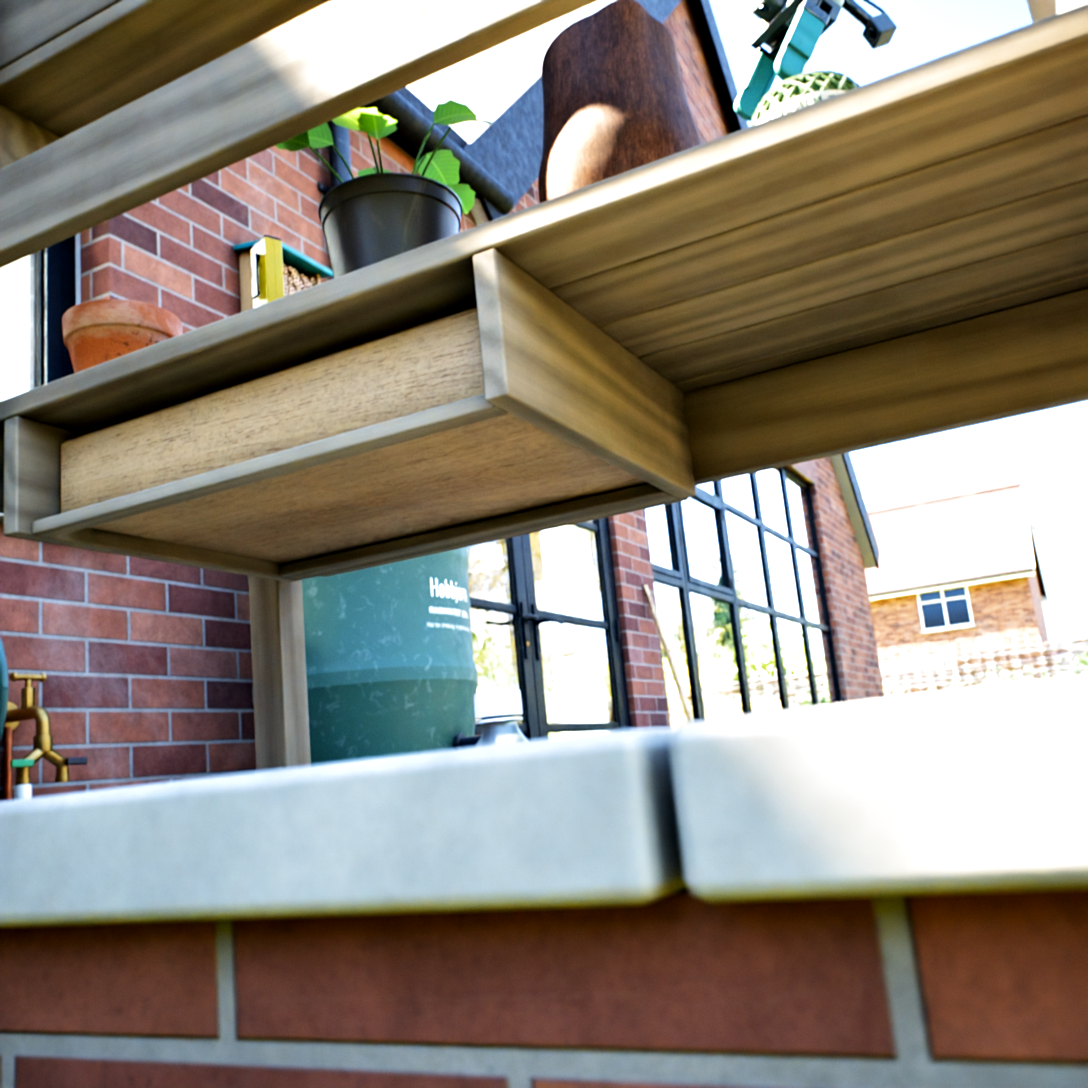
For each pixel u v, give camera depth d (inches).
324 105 29.67
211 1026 14.23
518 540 165.37
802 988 10.80
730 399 39.56
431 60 28.25
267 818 13.02
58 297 99.48
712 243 28.98
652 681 201.51
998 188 27.56
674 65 31.55
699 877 10.44
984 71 22.66
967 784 9.44
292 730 47.45
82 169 34.14
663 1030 11.40
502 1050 12.23
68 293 100.91
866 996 10.51
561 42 31.37
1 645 65.01
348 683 90.96
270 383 33.00
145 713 93.63
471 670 99.03
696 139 30.71
